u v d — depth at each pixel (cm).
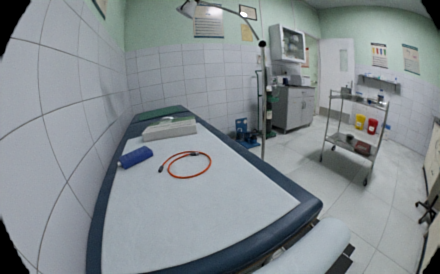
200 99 200.7
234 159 52.6
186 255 21.2
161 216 29.9
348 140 141.2
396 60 121.2
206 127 88.7
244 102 235.1
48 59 14.4
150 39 141.5
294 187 37.2
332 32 240.4
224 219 29.4
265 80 80.2
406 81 114.8
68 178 24.8
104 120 66.1
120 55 112.8
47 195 13.5
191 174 45.7
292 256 19.2
